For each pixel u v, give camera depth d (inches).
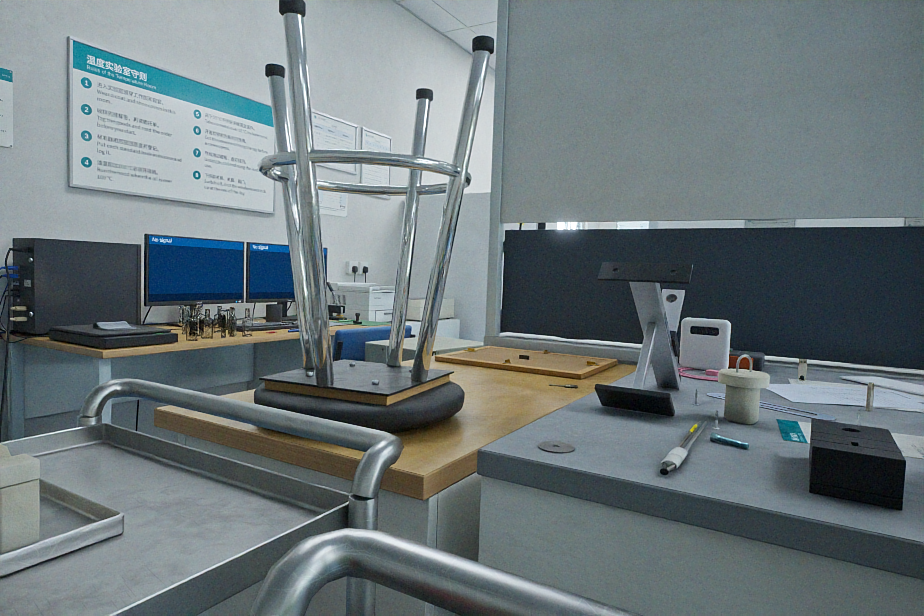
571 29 55.64
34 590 14.83
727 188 49.14
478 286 163.19
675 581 18.50
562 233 57.78
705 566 18.03
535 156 57.94
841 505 17.30
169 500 20.75
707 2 49.48
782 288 48.16
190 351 115.04
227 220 123.44
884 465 17.24
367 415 25.94
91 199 99.95
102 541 17.55
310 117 25.37
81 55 96.70
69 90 95.37
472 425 29.46
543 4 57.01
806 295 47.30
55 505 19.71
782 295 48.17
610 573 19.57
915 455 22.70
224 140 120.96
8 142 89.11
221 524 18.98
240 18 123.22
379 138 164.24
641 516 18.98
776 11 46.90
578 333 57.26
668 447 22.67
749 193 48.31
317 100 143.47
